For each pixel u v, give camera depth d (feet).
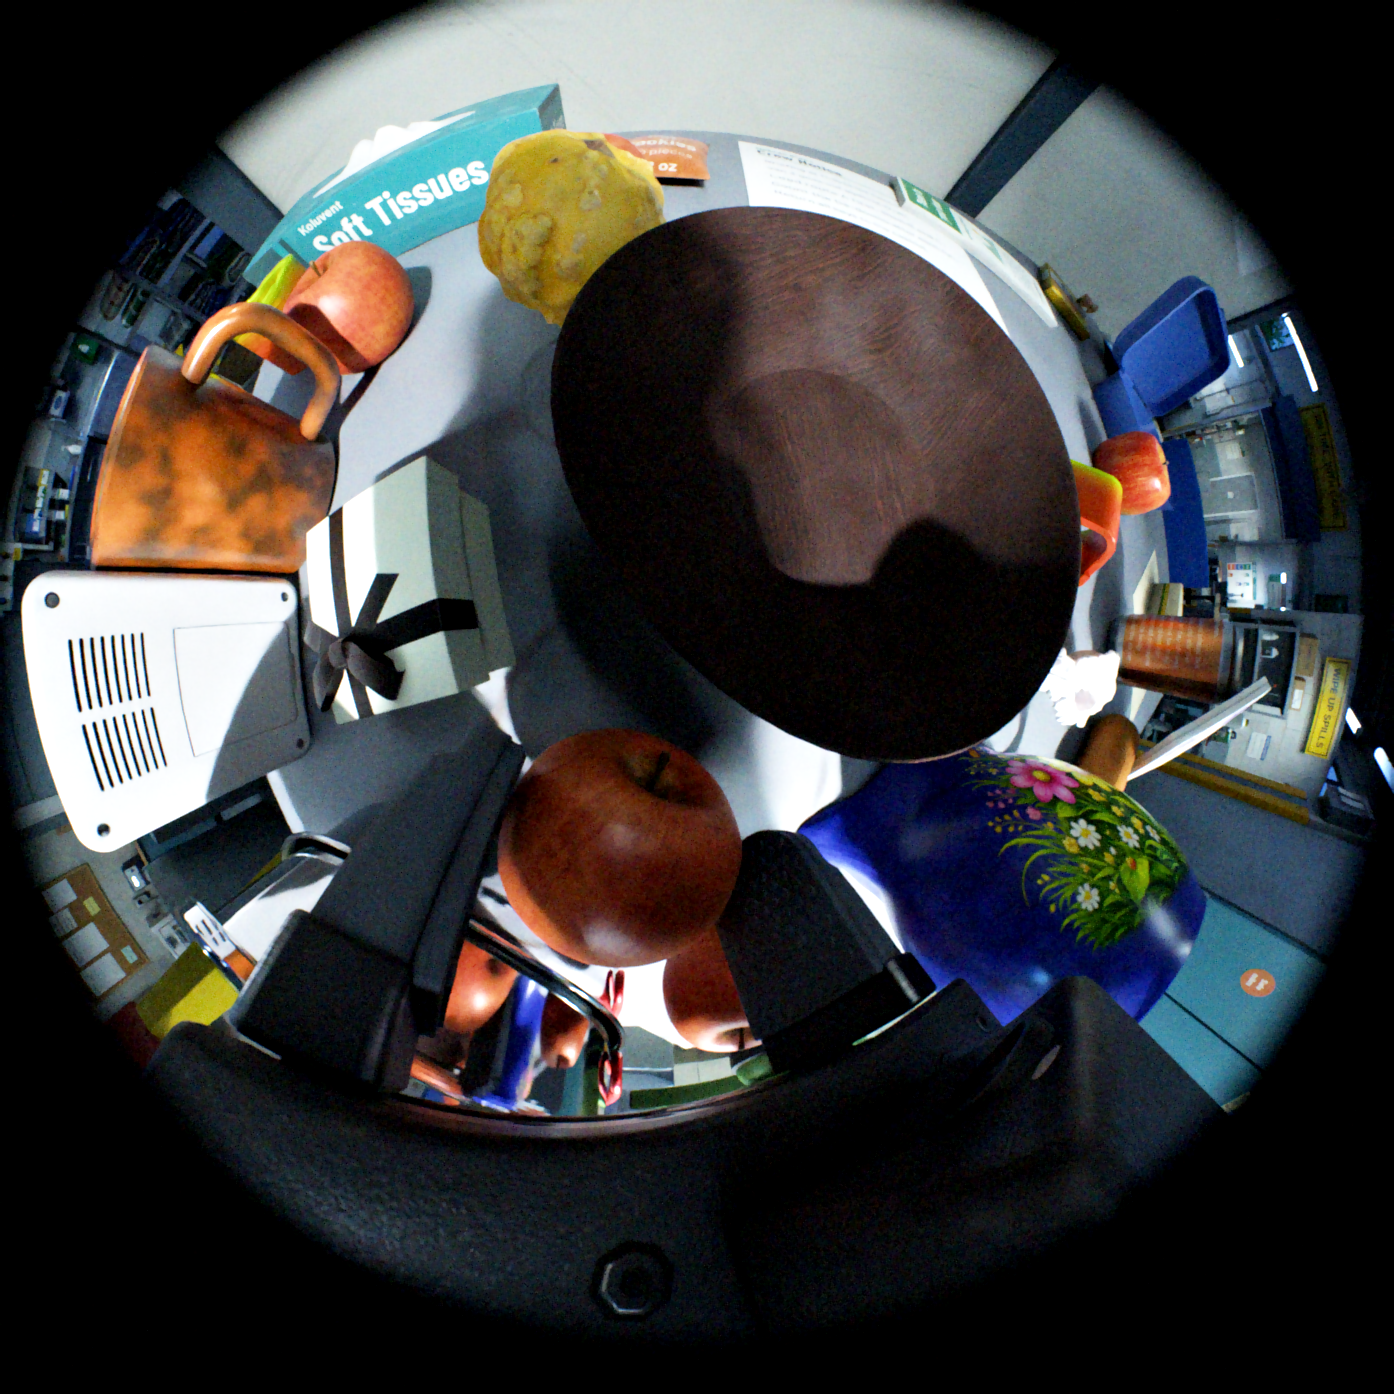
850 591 0.340
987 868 0.177
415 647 0.191
